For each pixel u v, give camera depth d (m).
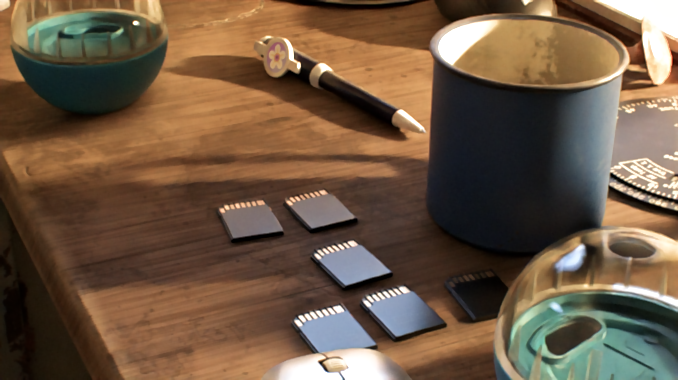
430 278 0.524
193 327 0.490
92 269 0.526
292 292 0.513
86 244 0.544
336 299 0.509
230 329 0.489
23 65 0.630
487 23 0.568
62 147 0.626
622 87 0.702
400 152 0.627
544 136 0.511
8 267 0.908
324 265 0.527
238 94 0.686
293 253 0.540
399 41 0.758
